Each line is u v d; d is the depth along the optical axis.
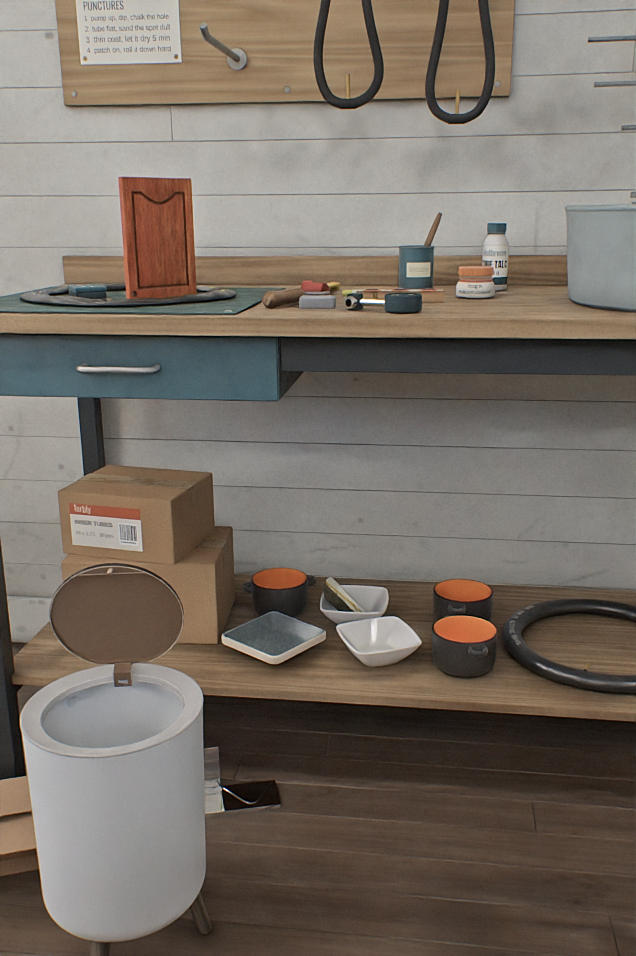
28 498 2.217
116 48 1.888
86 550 1.802
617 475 2.018
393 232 1.936
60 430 2.158
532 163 1.865
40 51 1.928
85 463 2.105
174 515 1.738
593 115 1.827
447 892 1.466
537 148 1.856
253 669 1.714
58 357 1.492
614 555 2.070
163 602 1.302
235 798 1.684
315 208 1.944
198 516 1.847
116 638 1.330
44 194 2.009
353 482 2.100
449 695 1.618
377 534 2.128
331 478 2.105
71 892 1.210
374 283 1.943
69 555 1.813
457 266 1.912
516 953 1.349
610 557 2.073
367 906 1.438
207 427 2.109
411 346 1.425
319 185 1.930
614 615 1.909
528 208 1.890
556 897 1.455
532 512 2.066
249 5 1.835
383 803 1.682
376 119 1.880
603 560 2.077
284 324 1.395
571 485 2.038
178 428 2.119
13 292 2.079
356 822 1.631
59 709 1.328
